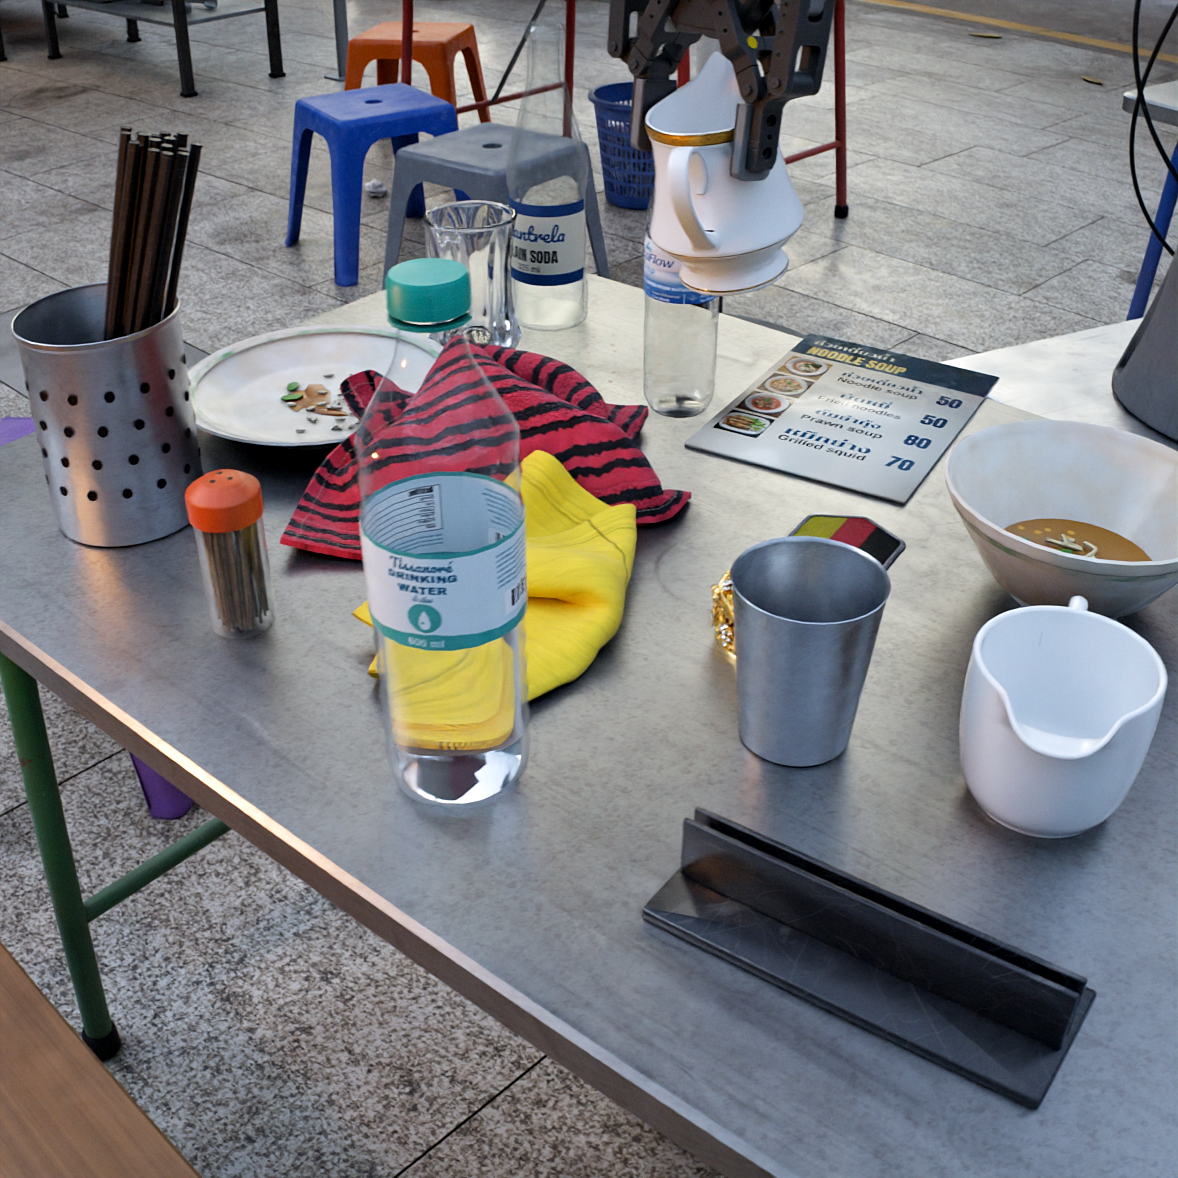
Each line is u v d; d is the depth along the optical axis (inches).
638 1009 20.05
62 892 38.70
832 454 34.23
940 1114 18.39
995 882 22.12
